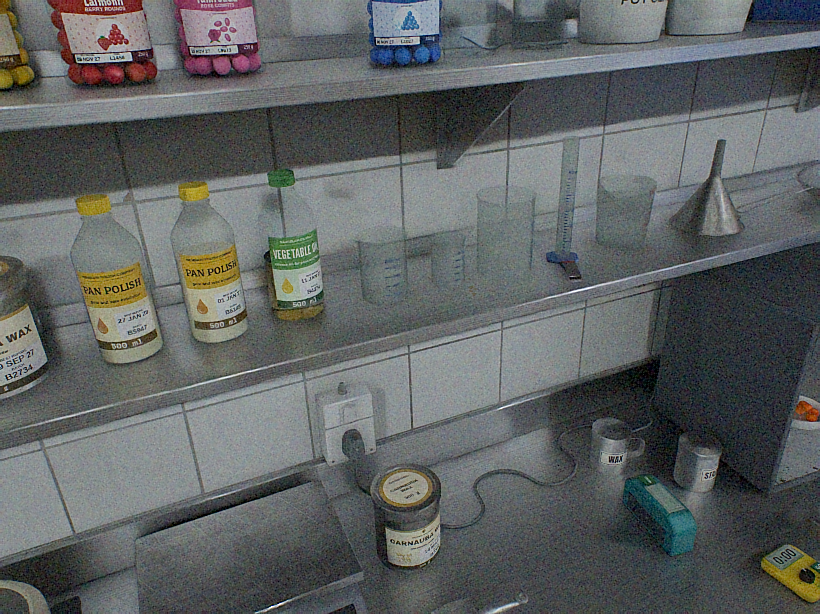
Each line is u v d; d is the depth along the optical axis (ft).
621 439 3.917
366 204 3.304
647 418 4.568
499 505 3.851
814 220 3.753
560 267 3.286
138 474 3.395
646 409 4.665
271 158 3.010
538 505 3.840
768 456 3.751
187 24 2.220
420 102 3.202
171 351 2.650
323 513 3.353
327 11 2.853
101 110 1.930
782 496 3.849
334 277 3.284
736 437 3.950
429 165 3.363
